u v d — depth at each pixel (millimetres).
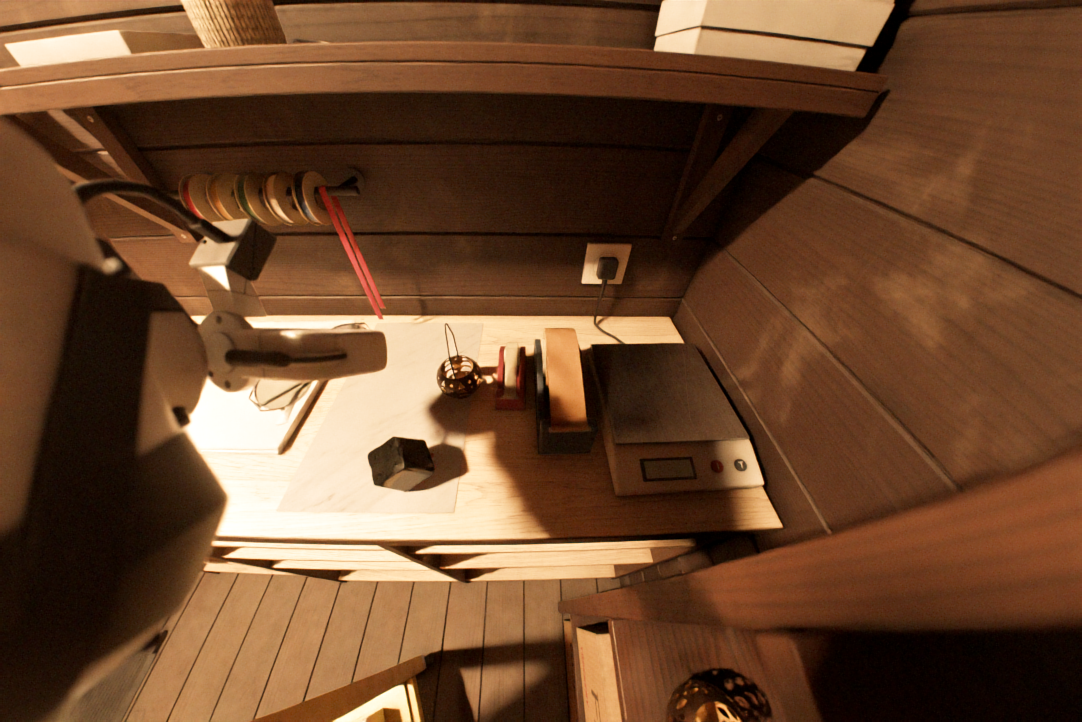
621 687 284
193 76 222
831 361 307
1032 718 81
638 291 600
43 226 68
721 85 240
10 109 223
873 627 83
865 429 272
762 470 401
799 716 94
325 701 399
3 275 57
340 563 693
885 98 248
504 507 362
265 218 391
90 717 690
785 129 358
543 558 685
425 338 577
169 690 760
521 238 510
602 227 498
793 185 350
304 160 410
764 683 284
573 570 982
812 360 329
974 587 62
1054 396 159
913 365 235
